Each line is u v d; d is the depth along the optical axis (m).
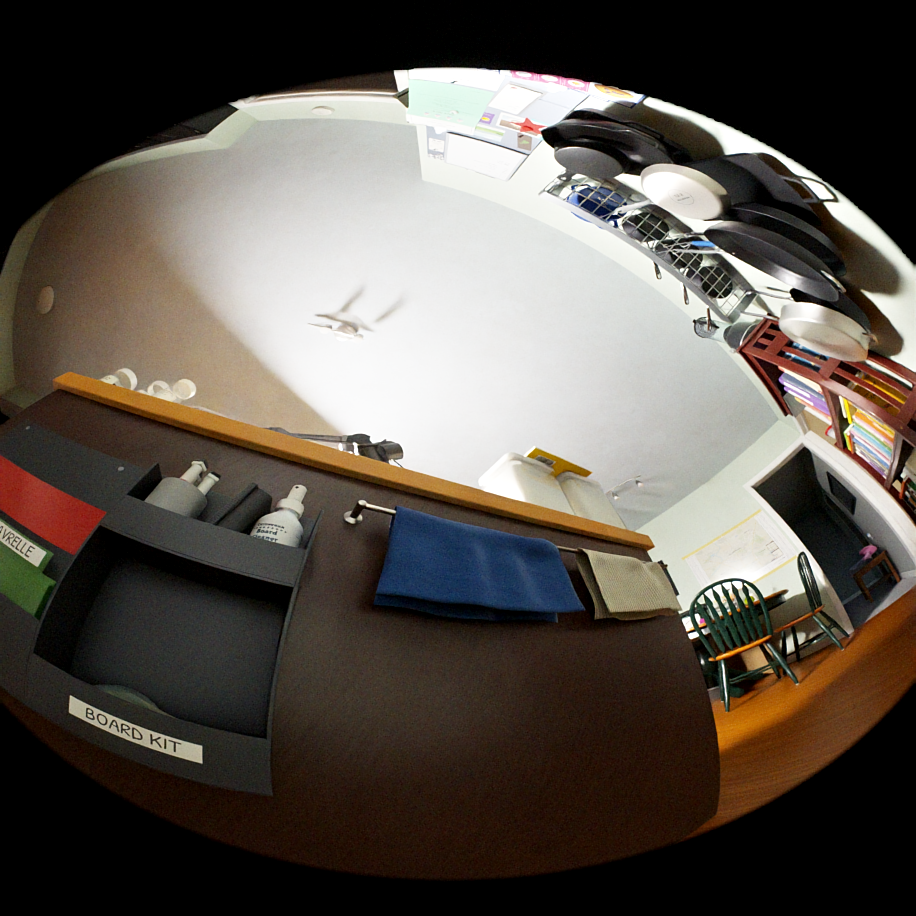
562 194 0.633
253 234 0.969
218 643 0.171
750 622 1.036
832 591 1.045
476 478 2.519
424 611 0.269
